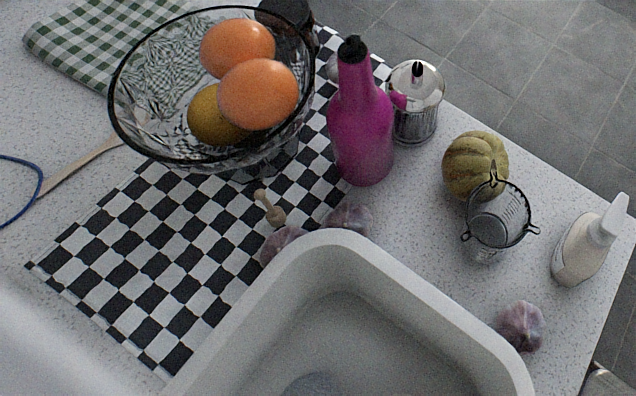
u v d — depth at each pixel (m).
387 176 0.722
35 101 0.722
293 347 0.597
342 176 0.698
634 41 2.066
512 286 0.665
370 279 0.583
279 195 0.689
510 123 1.784
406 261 0.665
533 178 0.749
